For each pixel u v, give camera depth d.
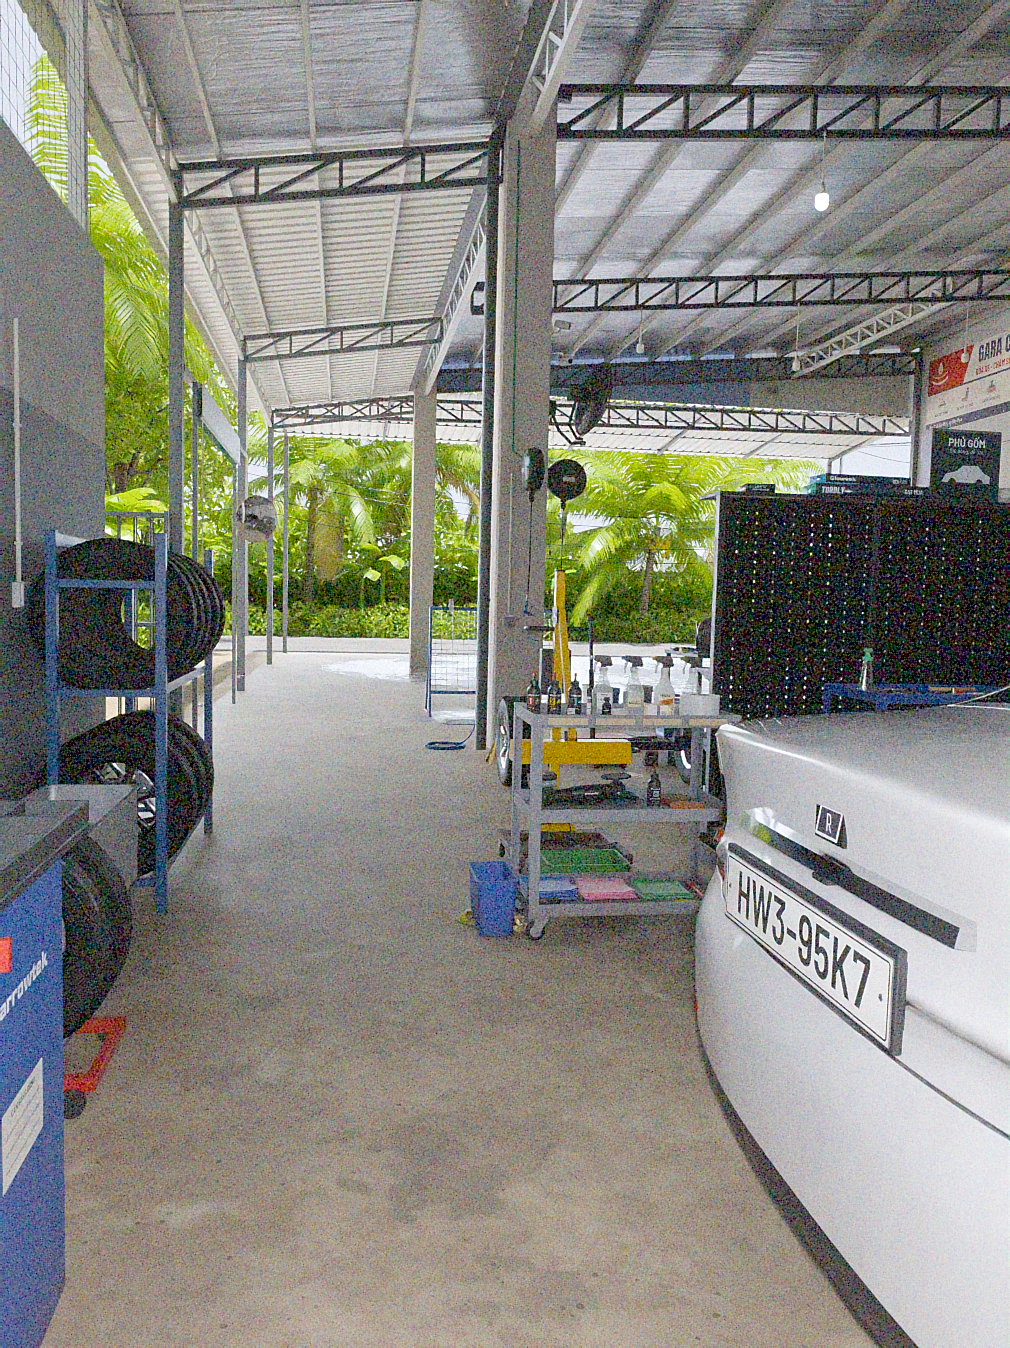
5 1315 1.499
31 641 4.101
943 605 5.400
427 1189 2.170
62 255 4.481
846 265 14.144
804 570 5.264
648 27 7.652
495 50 6.851
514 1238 2.011
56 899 1.743
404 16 6.296
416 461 18.287
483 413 8.177
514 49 6.871
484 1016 3.078
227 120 7.324
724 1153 2.341
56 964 1.748
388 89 7.188
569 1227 2.050
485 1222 2.060
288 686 14.008
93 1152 2.282
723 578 5.199
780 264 13.430
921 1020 1.229
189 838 5.217
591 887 4.054
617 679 16.713
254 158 7.829
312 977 3.359
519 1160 2.291
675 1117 2.499
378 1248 1.970
